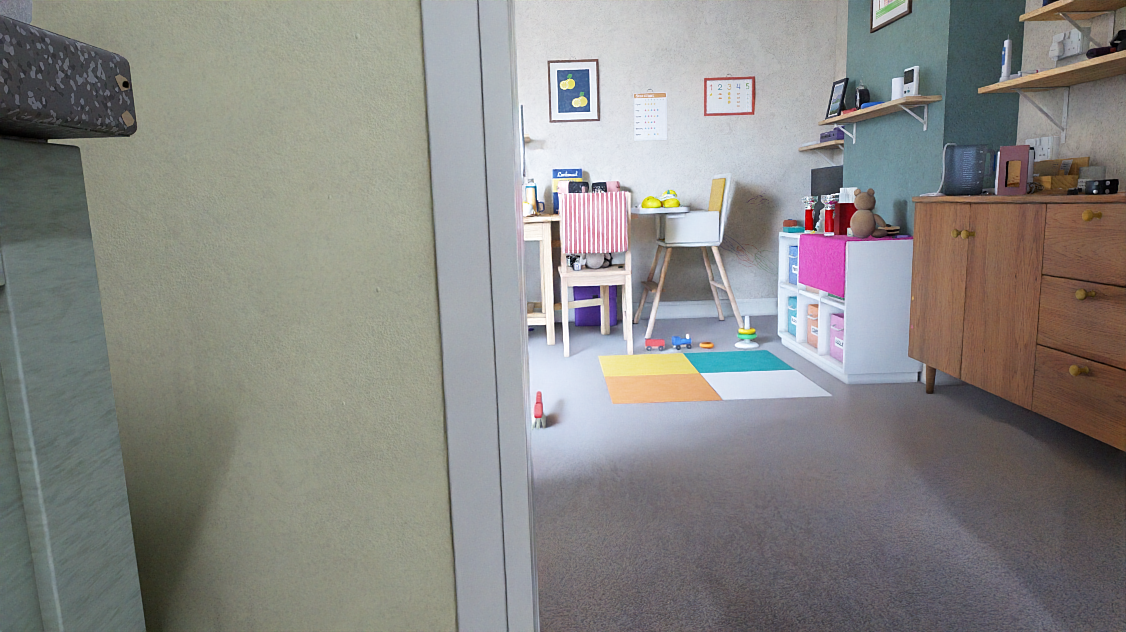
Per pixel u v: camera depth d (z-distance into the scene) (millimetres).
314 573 792
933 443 2376
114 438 364
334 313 747
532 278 4911
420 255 738
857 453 2308
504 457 757
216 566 789
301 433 766
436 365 757
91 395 347
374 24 702
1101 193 1963
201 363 753
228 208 728
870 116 3467
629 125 4758
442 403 763
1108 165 2444
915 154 3138
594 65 4687
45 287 318
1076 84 2573
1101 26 2453
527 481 764
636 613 1463
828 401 2888
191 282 740
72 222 338
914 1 3102
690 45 4682
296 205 729
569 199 3701
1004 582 1532
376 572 793
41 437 313
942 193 2949
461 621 786
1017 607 1440
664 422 2689
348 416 764
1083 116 2550
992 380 2417
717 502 1976
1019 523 1796
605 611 1473
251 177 724
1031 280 2202
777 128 4773
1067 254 2045
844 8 4545
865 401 2871
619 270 3843
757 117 4760
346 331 750
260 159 721
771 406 2846
